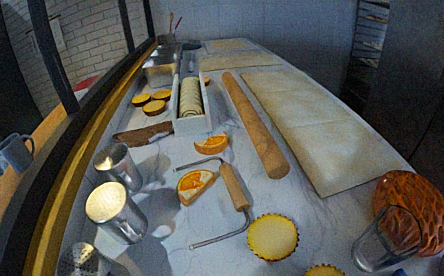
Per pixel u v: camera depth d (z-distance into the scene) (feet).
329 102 1.864
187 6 4.272
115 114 1.721
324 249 0.790
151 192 1.124
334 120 1.602
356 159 1.213
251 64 2.900
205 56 3.514
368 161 1.186
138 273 0.728
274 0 4.520
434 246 0.549
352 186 1.041
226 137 1.398
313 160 1.241
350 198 1.001
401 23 3.131
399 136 4.164
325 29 5.279
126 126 1.731
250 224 0.880
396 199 0.810
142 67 2.194
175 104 1.546
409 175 0.928
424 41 2.676
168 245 0.858
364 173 1.107
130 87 2.222
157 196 1.100
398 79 3.834
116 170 0.935
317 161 1.231
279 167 1.080
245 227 0.887
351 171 1.134
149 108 1.849
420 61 2.982
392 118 4.337
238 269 0.760
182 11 4.333
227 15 4.638
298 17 4.936
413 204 0.748
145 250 0.828
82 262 0.507
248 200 1.062
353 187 1.047
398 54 3.592
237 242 0.869
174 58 2.644
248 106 1.589
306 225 0.908
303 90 2.091
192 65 2.869
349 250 0.759
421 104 3.264
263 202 1.045
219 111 1.831
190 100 1.541
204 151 1.348
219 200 1.071
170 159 1.350
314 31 5.292
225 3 4.407
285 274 0.722
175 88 1.678
